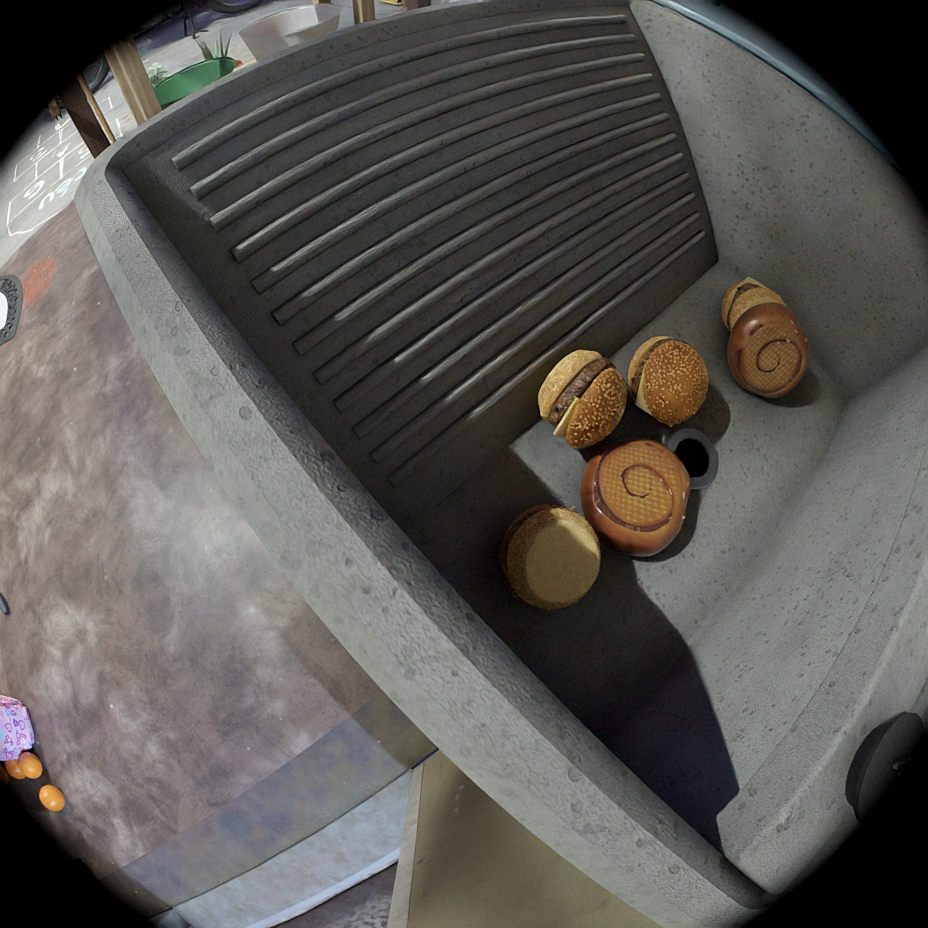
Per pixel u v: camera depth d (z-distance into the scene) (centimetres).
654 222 42.4
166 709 85.9
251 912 70.1
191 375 14.2
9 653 85.1
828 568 27.3
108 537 96.6
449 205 31.6
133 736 83.0
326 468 14.0
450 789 60.4
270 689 89.0
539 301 38.8
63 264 122.5
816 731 12.4
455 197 32.0
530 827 11.4
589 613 39.4
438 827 49.3
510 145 31.7
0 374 109.7
